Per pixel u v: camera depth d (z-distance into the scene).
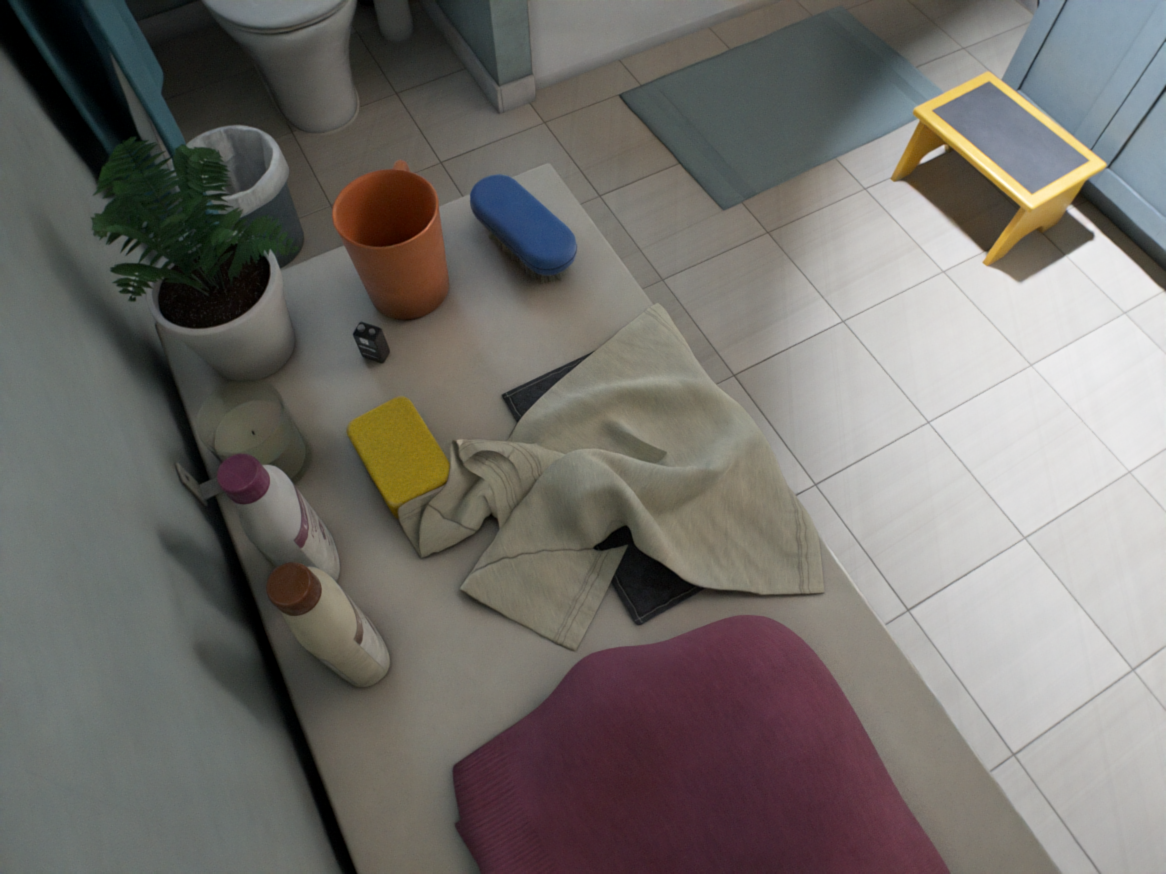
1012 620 1.593
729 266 2.005
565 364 0.875
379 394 0.863
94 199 0.975
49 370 0.557
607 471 0.768
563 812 0.642
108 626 0.458
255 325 0.782
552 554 0.766
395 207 0.878
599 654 0.694
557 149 2.193
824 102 2.273
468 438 0.839
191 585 0.646
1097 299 1.960
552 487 0.776
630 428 0.830
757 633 0.659
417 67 2.350
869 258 2.018
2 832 0.286
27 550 0.406
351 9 1.900
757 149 2.186
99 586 0.472
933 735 0.702
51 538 0.440
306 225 2.070
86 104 0.952
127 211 0.735
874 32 2.424
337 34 1.910
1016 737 1.491
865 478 1.738
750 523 0.788
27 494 0.436
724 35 2.415
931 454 1.765
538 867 0.636
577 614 0.751
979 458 1.759
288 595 0.561
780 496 0.801
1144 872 1.383
